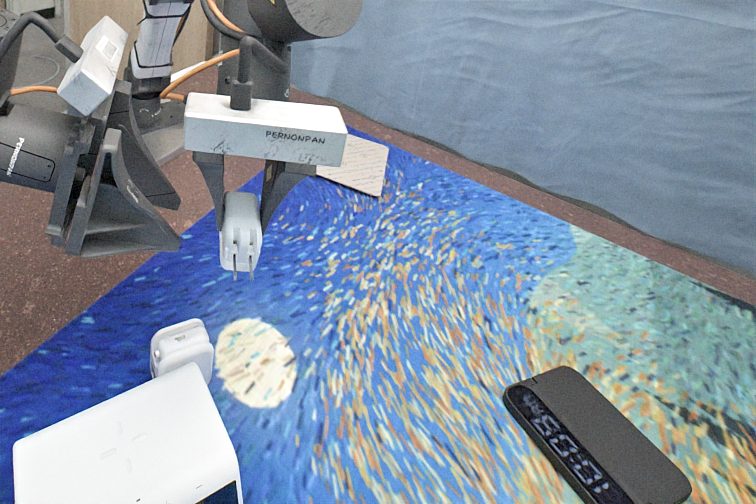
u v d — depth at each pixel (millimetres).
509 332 493
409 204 682
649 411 423
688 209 616
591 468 371
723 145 582
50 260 557
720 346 488
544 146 726
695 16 586
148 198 368
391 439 393
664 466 374
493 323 502
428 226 640
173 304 507
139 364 444
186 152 785
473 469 375
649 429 409
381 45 885
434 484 365
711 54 575
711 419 419
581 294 543
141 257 568
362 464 375
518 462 381
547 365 460
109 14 1915
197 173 731
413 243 608
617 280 565
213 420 338
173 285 530
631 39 630
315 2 259
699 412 425
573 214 678
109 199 310
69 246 302
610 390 440
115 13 1882
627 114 652
